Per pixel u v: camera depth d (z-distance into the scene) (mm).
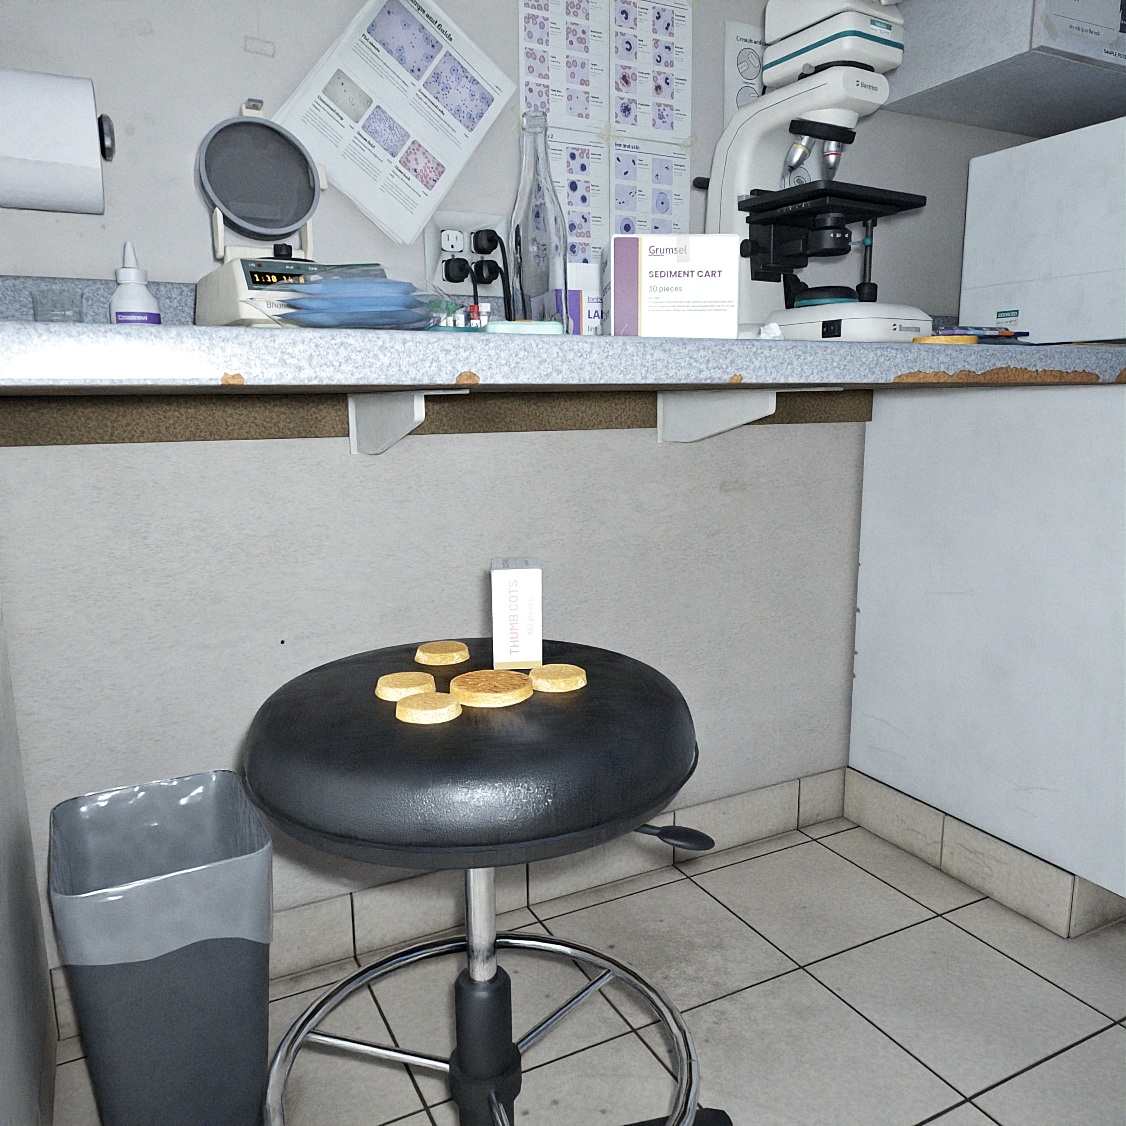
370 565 1336
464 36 1256
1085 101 1600
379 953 1425
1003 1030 1236
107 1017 932
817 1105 1109
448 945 1015
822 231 1090
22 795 1127
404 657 848
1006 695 1502
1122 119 1301
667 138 1443
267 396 1204
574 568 1495
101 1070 948
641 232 1450
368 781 612
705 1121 969
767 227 1151
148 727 1231
